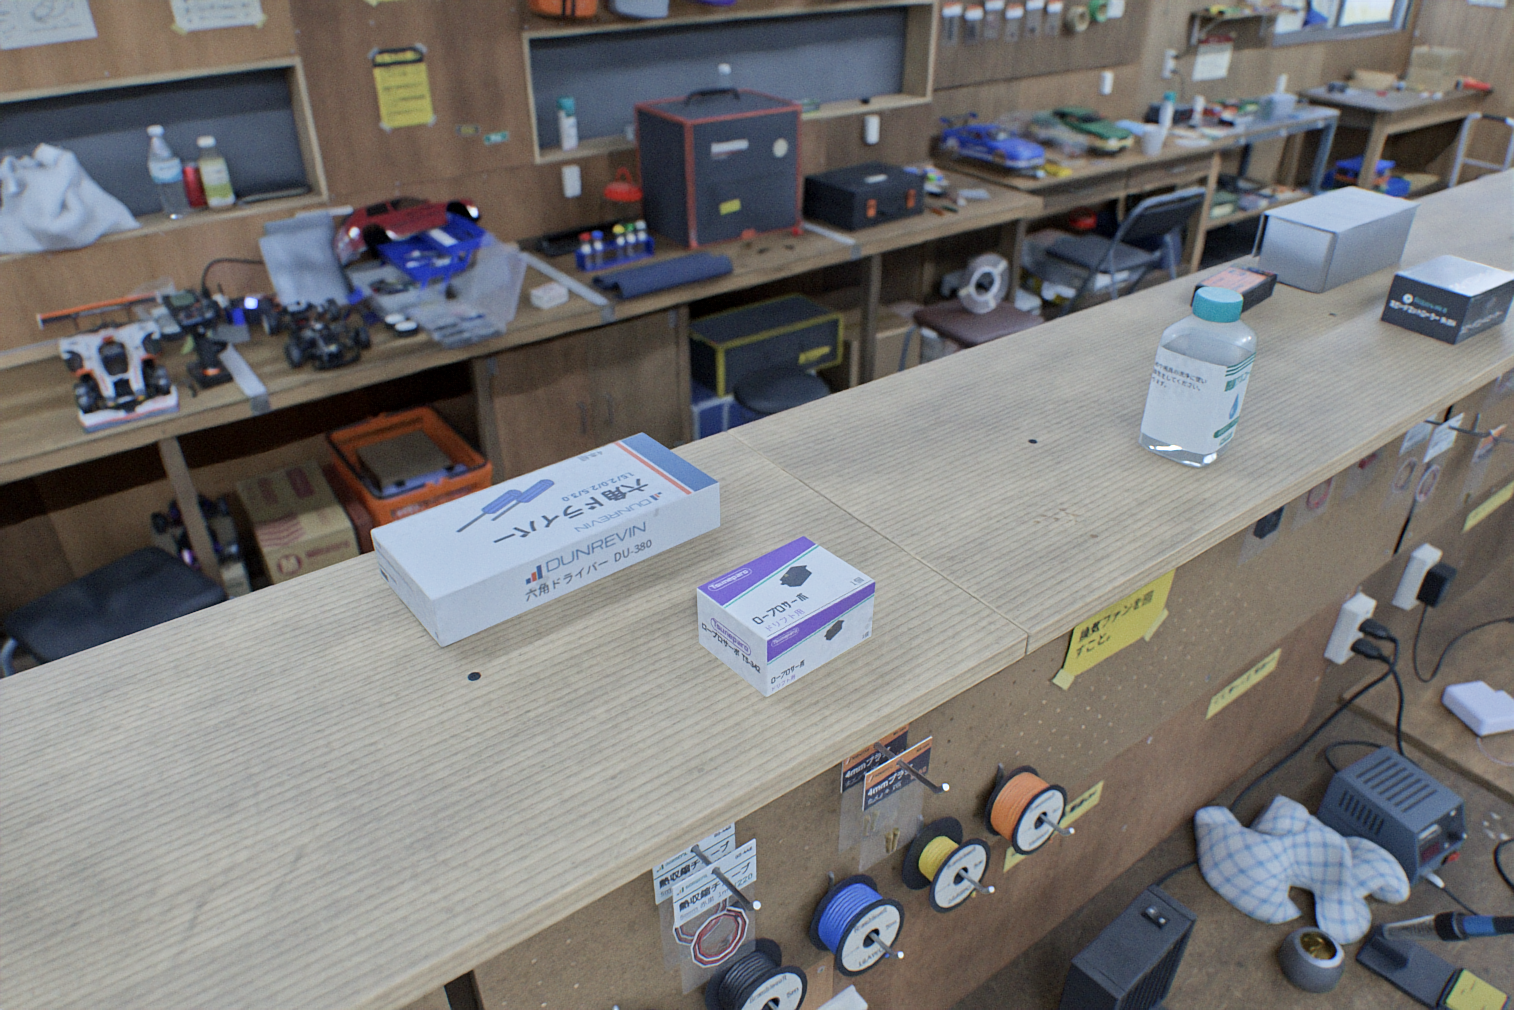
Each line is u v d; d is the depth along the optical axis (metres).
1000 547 0.671
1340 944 1.184
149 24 2.485
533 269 3.181
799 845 0.787
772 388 3.182
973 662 0.575
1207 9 5.064
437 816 0.481
